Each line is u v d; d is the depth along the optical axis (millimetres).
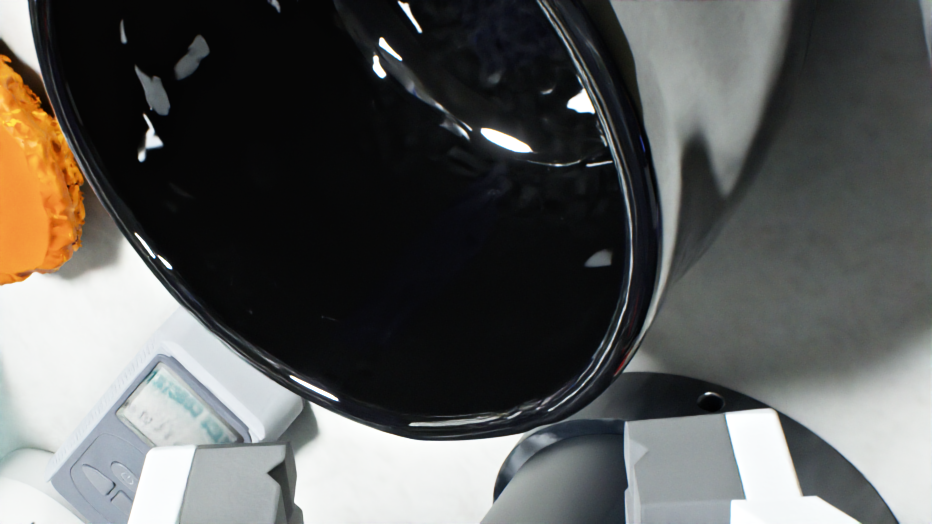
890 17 288
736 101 248
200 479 162
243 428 457
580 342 277
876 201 315
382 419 300
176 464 165
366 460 473
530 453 399
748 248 340
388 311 316
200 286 311
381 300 318
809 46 300
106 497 532
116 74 299
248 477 161
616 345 252
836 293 335
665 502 150
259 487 160
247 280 315
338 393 305
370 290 320
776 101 261
